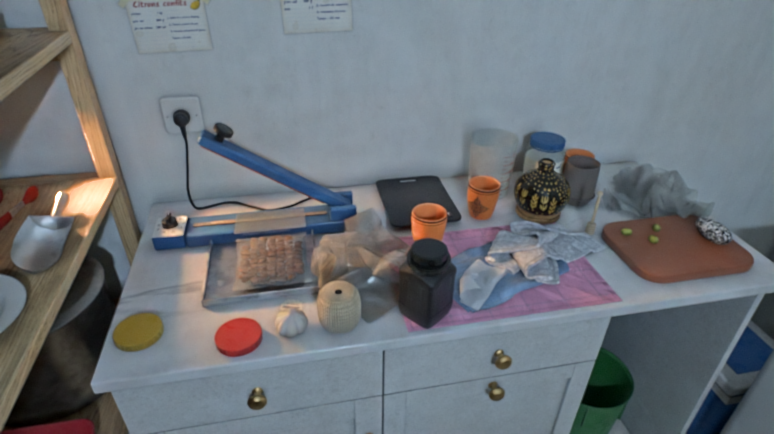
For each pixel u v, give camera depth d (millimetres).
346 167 1287
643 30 1250
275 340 864
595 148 1418
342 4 1070
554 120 1340
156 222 1158
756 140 1527
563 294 974
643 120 1400
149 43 1034
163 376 804
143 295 953
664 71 1327
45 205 1006
